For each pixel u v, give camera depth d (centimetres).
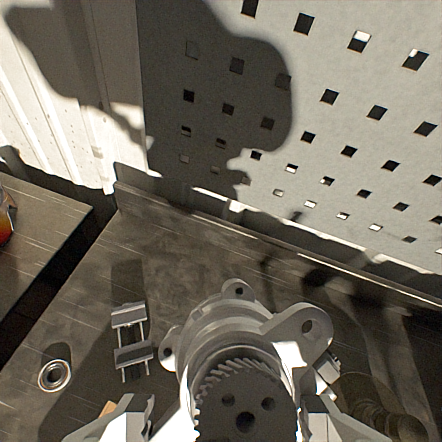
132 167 43.3
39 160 49.5
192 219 38.5
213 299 18.9
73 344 31.4
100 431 10.6
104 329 32.8
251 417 11.2
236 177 29.4
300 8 16.7
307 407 12.0
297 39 18.0
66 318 32.8
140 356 29.9
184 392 12.6
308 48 18.2
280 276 41.2
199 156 28.7
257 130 24.1
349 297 41.1
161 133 27.9
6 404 27.3
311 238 42.9
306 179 26.7
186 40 20.2
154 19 19.7
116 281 36.4
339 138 22.3
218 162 28.5
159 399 29.8
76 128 40.3
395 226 27.8
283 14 17.2
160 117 26.4
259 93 21.5
